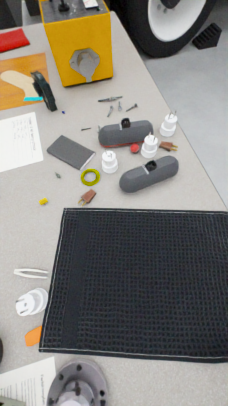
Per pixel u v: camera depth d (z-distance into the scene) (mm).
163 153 444
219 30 1824
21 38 712
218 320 290
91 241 354
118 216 375
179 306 300
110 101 536
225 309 296
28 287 325
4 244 361
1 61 656
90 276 327
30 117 520
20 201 402
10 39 714
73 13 439
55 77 601
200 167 421
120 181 380
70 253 346
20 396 262
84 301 305
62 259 342
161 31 1719
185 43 1811
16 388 266
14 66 638
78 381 254
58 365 276
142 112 510
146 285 316
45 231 370
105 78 587
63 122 506
